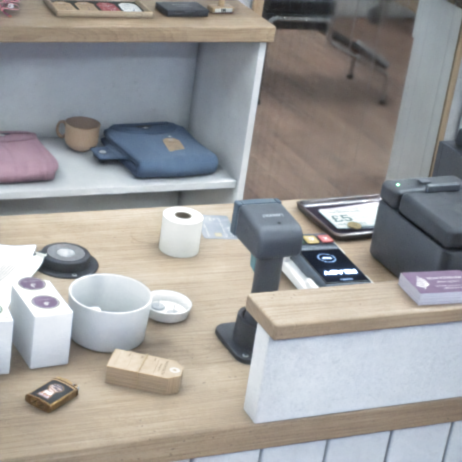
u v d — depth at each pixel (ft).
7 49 11.197
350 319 5.207
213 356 5.760
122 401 5.343
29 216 6.779
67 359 5.532
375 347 5.404
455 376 5.662
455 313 5.418
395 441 5.763
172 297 6.119
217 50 11.558
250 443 5.357
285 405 5.344
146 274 6.372
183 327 5.955
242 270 6.548
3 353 5.364
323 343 5.282
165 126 11.825
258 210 5.713
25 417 5.150
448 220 6.343
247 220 5.667
